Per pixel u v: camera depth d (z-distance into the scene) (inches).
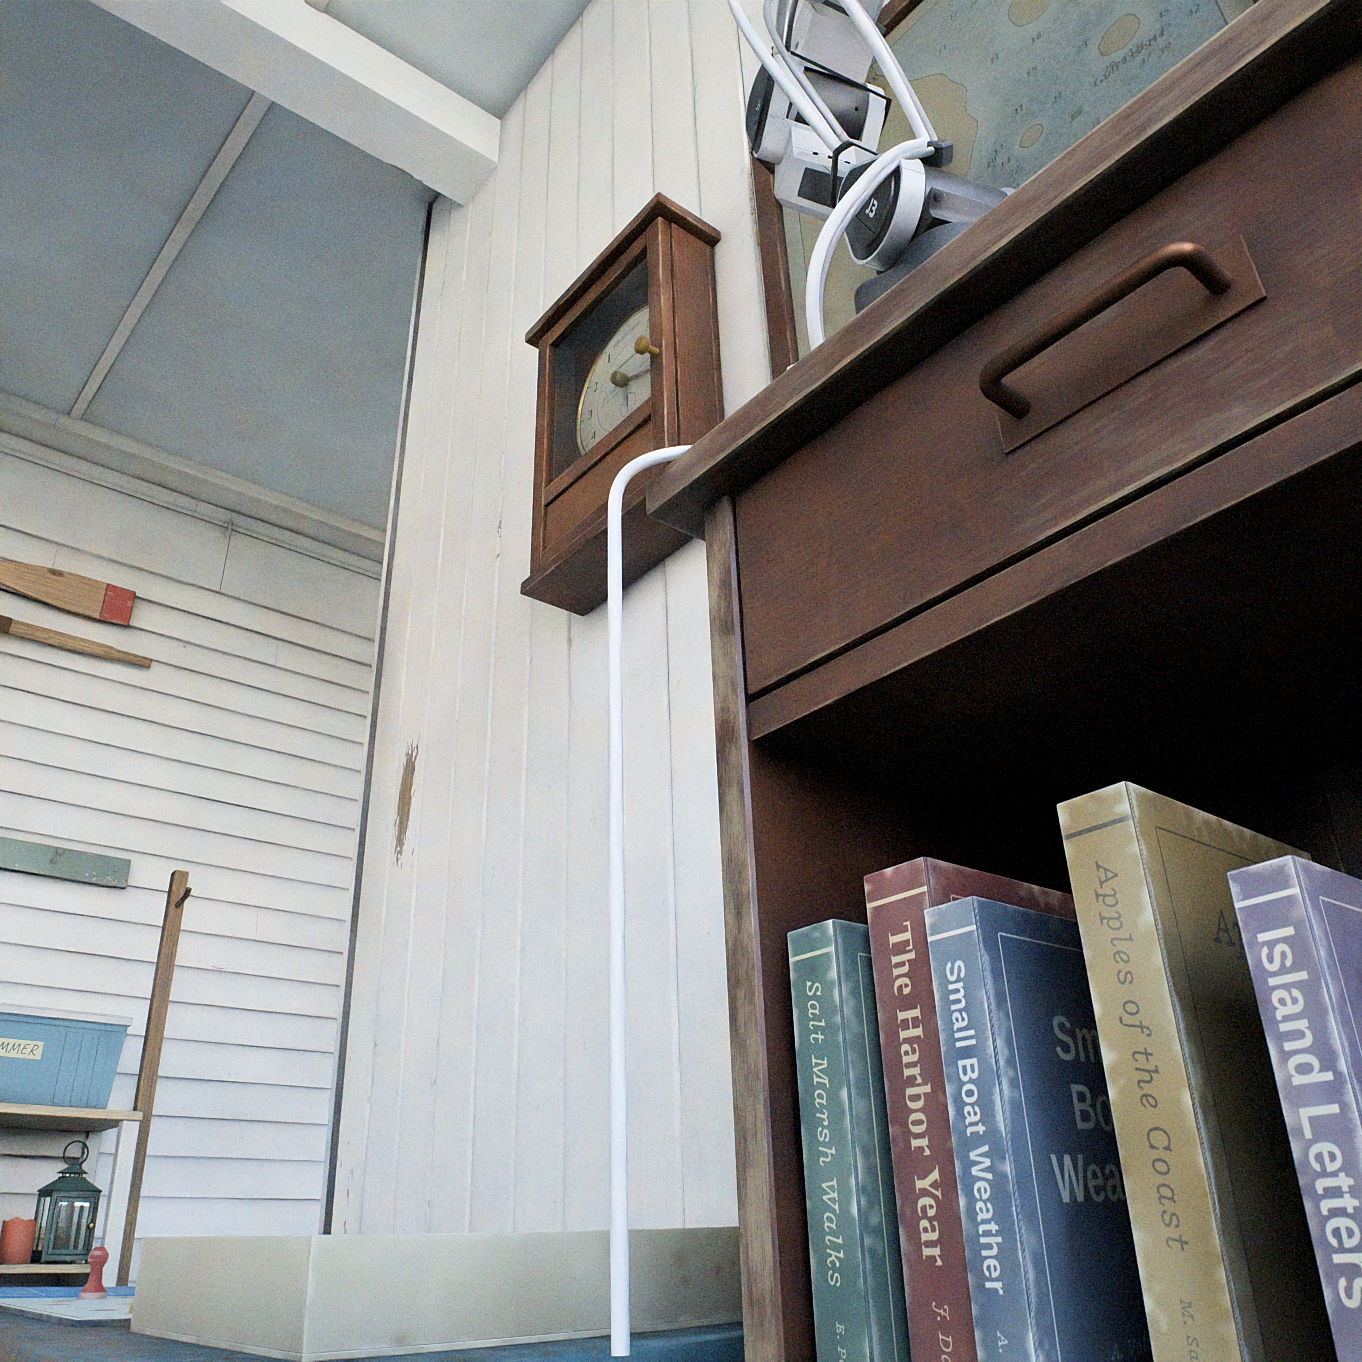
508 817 51.21
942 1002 16.31
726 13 55.79
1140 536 15.02
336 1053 58.88
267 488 151.00
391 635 69.01
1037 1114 15.52
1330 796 22.47
